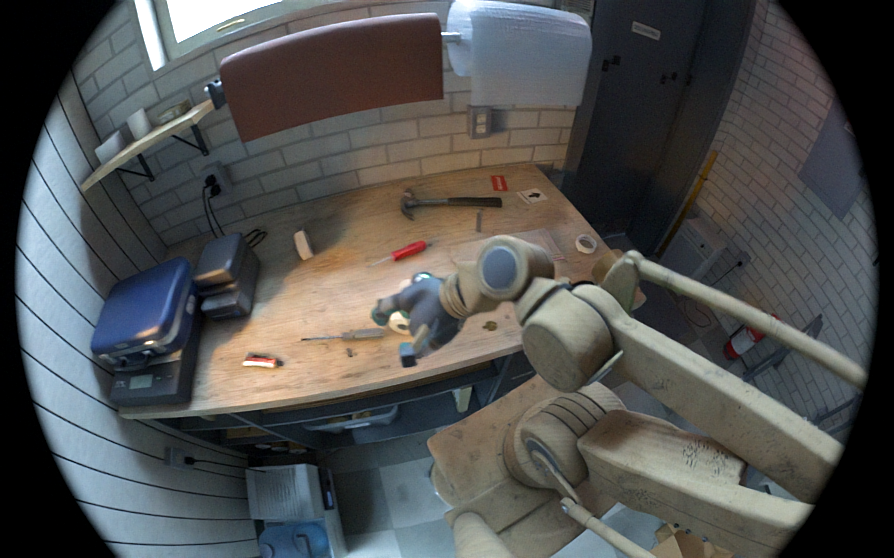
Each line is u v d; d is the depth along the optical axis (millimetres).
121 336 400
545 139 1024
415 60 476
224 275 579
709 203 1501
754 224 1172
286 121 488
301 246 722
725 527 103
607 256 621
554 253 750
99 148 374
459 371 836
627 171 1606
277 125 487
